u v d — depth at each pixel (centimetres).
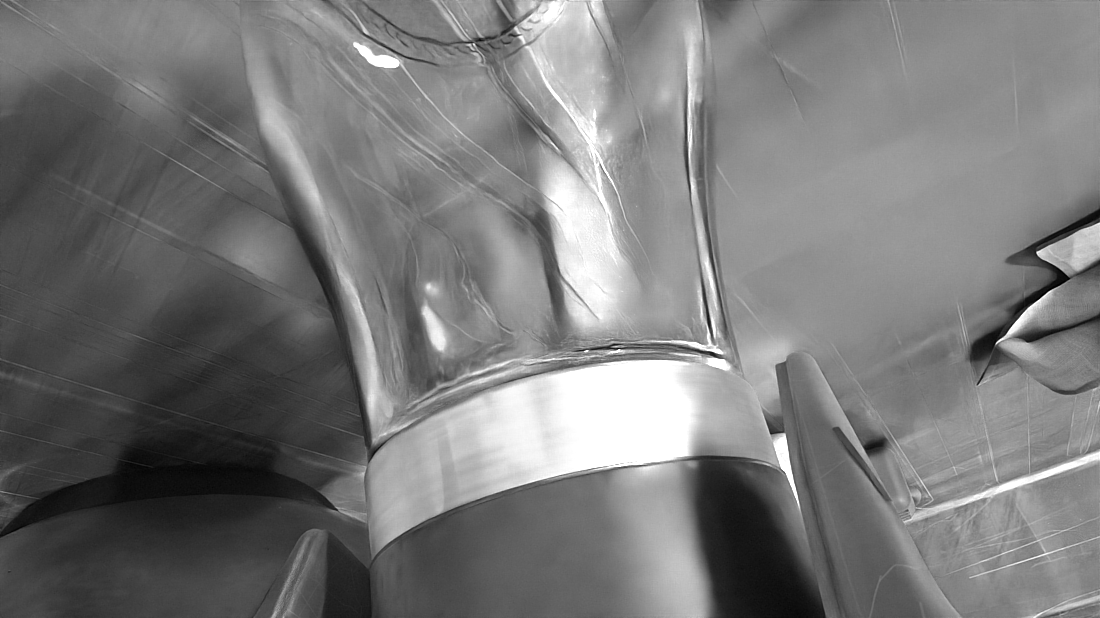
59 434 25.9
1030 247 28.3
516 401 7.8
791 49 17.6
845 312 29.7
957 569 62.1
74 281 19.5
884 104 19.9
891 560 5.5
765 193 22.0
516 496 7.4
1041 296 32.4
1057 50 19.2
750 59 17.6
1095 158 23.9
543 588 7.0
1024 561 59.9
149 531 24.6
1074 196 25.6
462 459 7.8
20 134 15.3
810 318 29.6
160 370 23.8
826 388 7.1
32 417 24.6
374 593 8.4
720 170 20.9
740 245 24.1
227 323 22.4
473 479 7.7
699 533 7.3
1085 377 31.3
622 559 7.0
